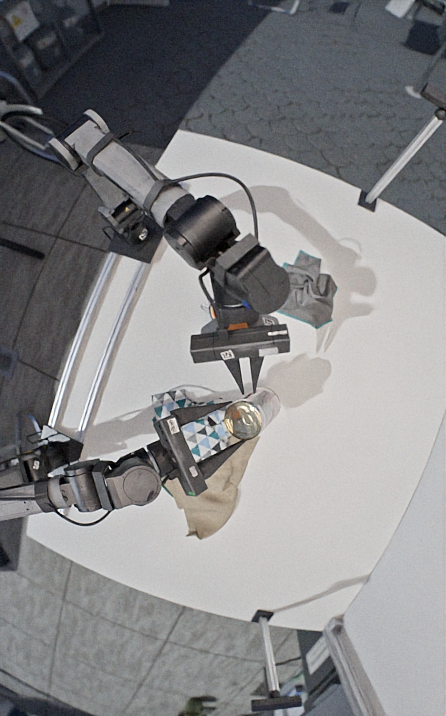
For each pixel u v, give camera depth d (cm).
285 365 76.8
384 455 75.8
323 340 77.1
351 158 159.6
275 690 42.2
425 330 77.3
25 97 111.5
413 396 76.5
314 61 164.3
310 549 74.7
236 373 46.8
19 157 159.9
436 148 161.1
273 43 165.2
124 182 31.5
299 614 73.5
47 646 144.1
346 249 78.2
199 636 146.5
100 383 75.7
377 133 160.9
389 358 76.9
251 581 74.2
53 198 158.0
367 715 32.6
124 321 76.8
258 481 75.6
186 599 73.8
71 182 158.5
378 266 78.0
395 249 78.3
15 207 158.0
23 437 152.0
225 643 146.2
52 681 141.3
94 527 74.8
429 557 56.0
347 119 161.2
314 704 59.4
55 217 157.4
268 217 78.5
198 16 167.6
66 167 37.8
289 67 163.6
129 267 77.8
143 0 161.9
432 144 161.2
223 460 49.4
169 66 163.4
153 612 147.4
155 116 160.7
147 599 147.8
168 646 145.8
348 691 43.7
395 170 59.9
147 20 167.8
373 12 171.6
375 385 76.6
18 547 148.6
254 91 161.9
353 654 56.4
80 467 38.8
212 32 166.0
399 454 75.8
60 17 120.6
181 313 77.3
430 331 77.3
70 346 154.2
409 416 76.3
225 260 29.9
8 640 143.4
